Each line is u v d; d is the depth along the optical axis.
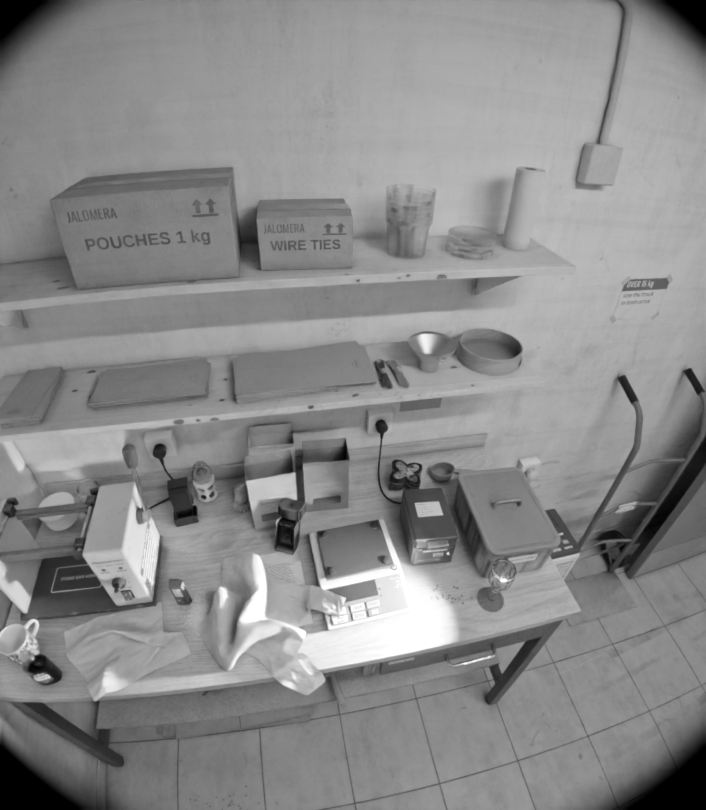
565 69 0.943
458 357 1.244
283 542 1.287
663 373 1.658
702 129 1.079
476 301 1.292
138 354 1.182
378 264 0.958
